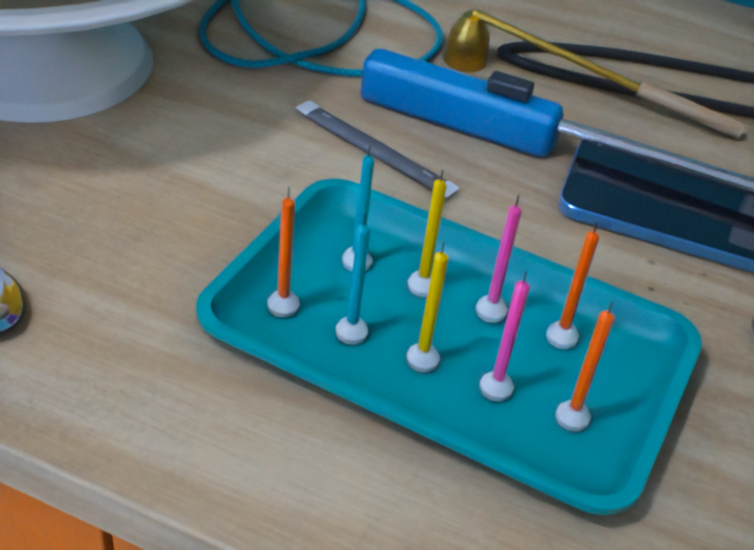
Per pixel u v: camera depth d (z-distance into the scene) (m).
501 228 0.545
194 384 0.448
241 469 0.417
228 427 0.432
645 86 0.627
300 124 0.598
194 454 0.421
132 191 0.540
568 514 0.416
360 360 0.463
